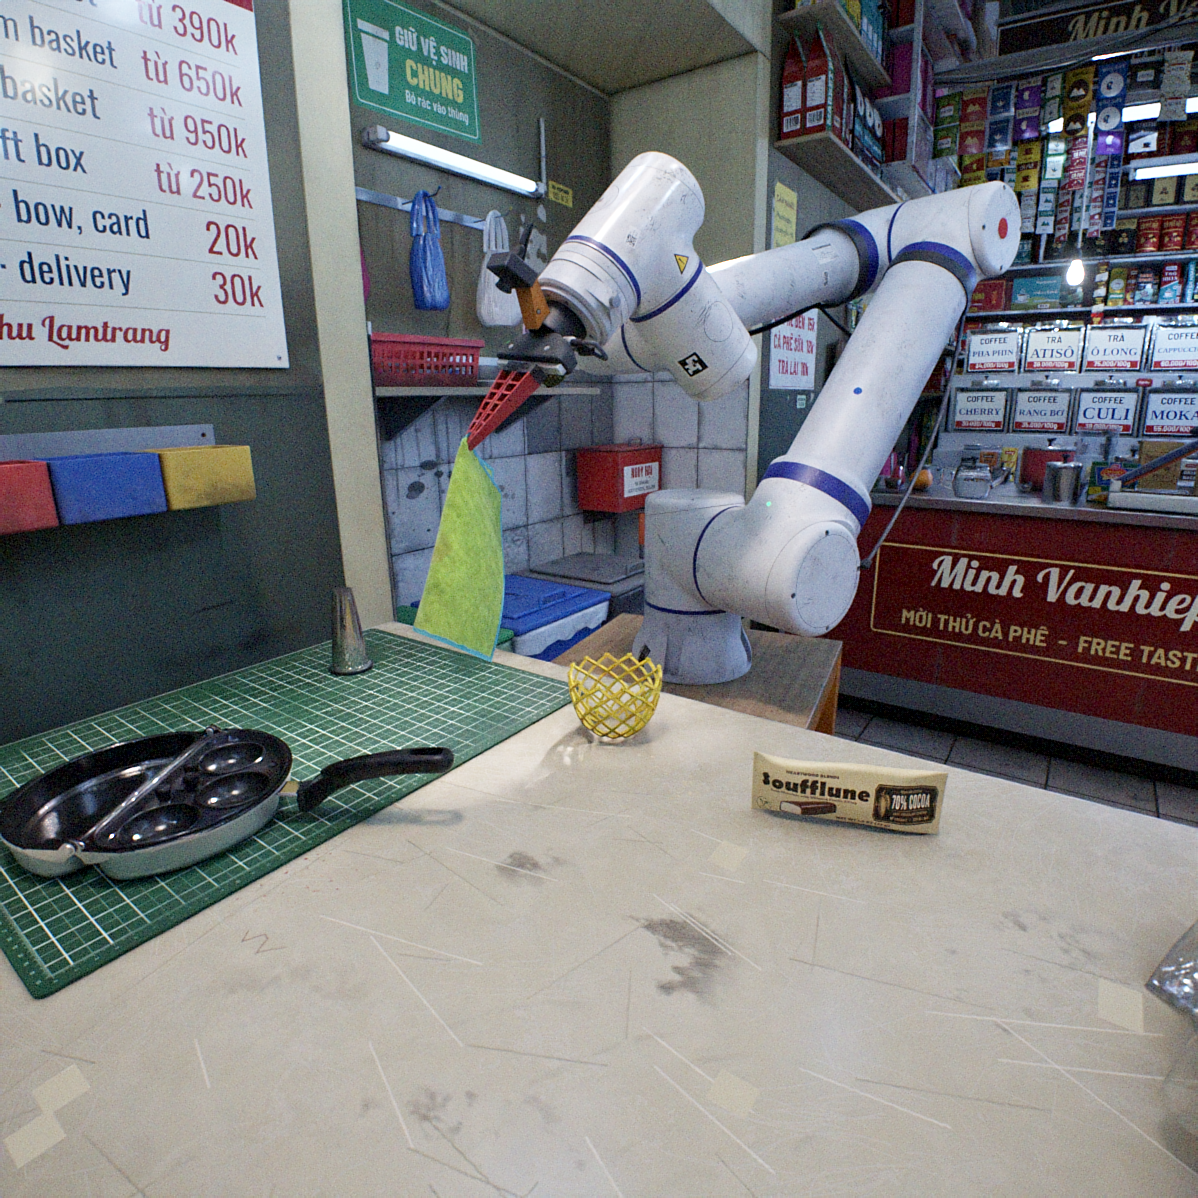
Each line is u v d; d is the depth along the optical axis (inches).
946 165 135.90
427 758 22.89
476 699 33.65
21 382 31.07
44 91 29.54
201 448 38.13
